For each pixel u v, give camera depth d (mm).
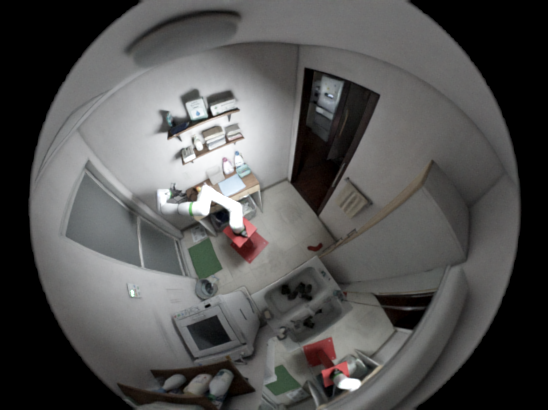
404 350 123
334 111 2670
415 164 668
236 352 686
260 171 2216
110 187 799
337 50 616
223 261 2015
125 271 649
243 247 2122
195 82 785
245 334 874
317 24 171
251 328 1082
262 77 1040
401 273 600
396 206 534
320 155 3218
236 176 1735
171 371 281
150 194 1337
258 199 2137
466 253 204
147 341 423
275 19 161
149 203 1410
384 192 1040
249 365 595
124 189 1000
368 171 1111
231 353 678
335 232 2095
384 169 945
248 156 1839
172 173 1356
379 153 920
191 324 843
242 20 152
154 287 898
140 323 489
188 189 1651
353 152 1159
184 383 251
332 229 2139
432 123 411
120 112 532
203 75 770
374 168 1036
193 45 130
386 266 715
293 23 191
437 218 336
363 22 77
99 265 410
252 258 2039
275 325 983
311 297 1167
